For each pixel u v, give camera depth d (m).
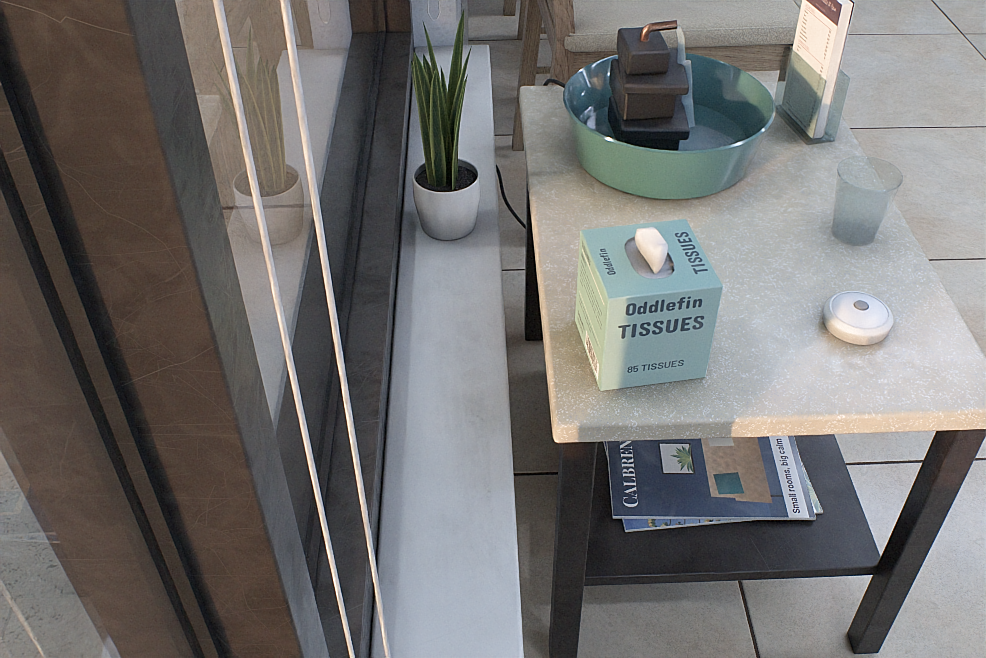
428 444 1.058
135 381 0.408
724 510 1.282
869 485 1.537
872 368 1.023
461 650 0.872
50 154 0.334
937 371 1.018
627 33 1.254
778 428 0.981
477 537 0.965
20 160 0.328
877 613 1.244
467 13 2.667
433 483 1.018
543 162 1.337
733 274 1.146
